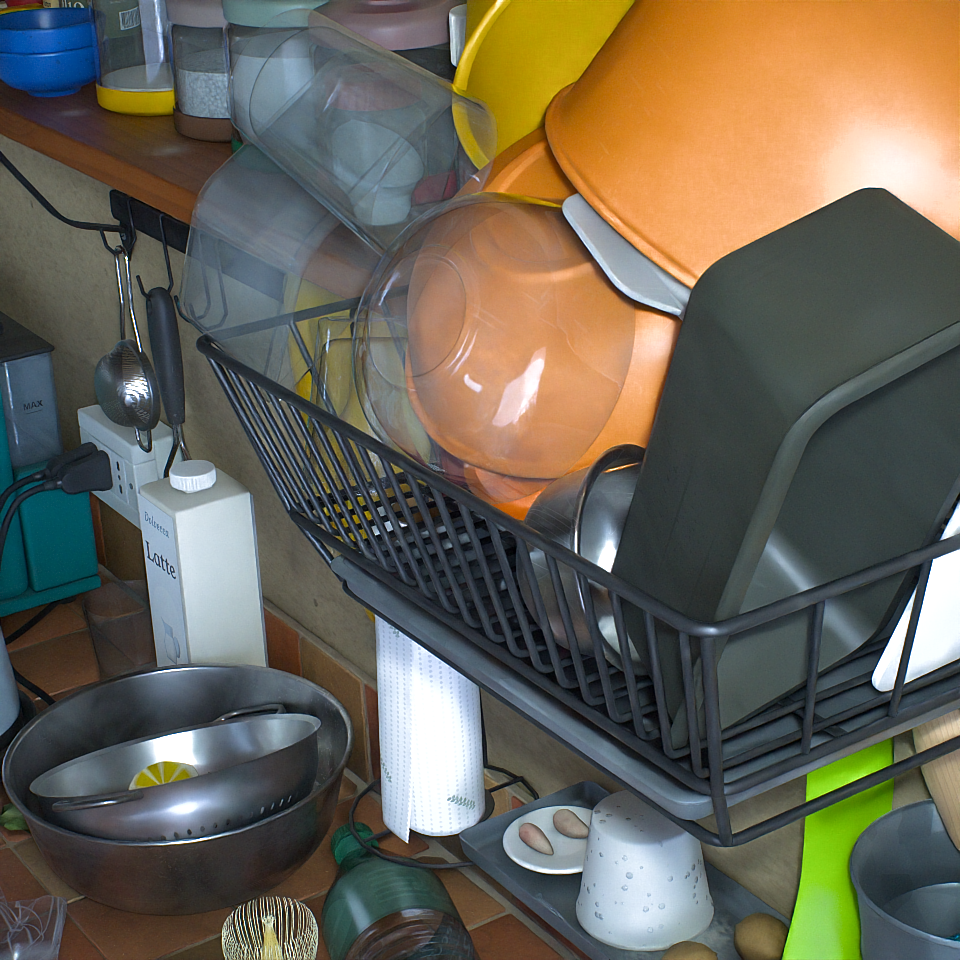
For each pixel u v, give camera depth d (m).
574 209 0.745
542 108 0.966
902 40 0.697
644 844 1.198
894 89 0.691
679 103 0.729
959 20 0.704
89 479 1.847
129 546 1.977
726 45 0.719
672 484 0.665
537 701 0.810
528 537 0.715
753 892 1.254
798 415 0.570
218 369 0.916
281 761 1.440
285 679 1.618
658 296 0.729
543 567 0.759
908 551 0.722
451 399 0.828
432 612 0.846
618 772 0.779
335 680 1.657
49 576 1.949
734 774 0.783
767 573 0.780
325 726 1.588
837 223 0.608
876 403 0.690
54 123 1.373
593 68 0.793
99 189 1.848
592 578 0.687
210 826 1.412
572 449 0.799
